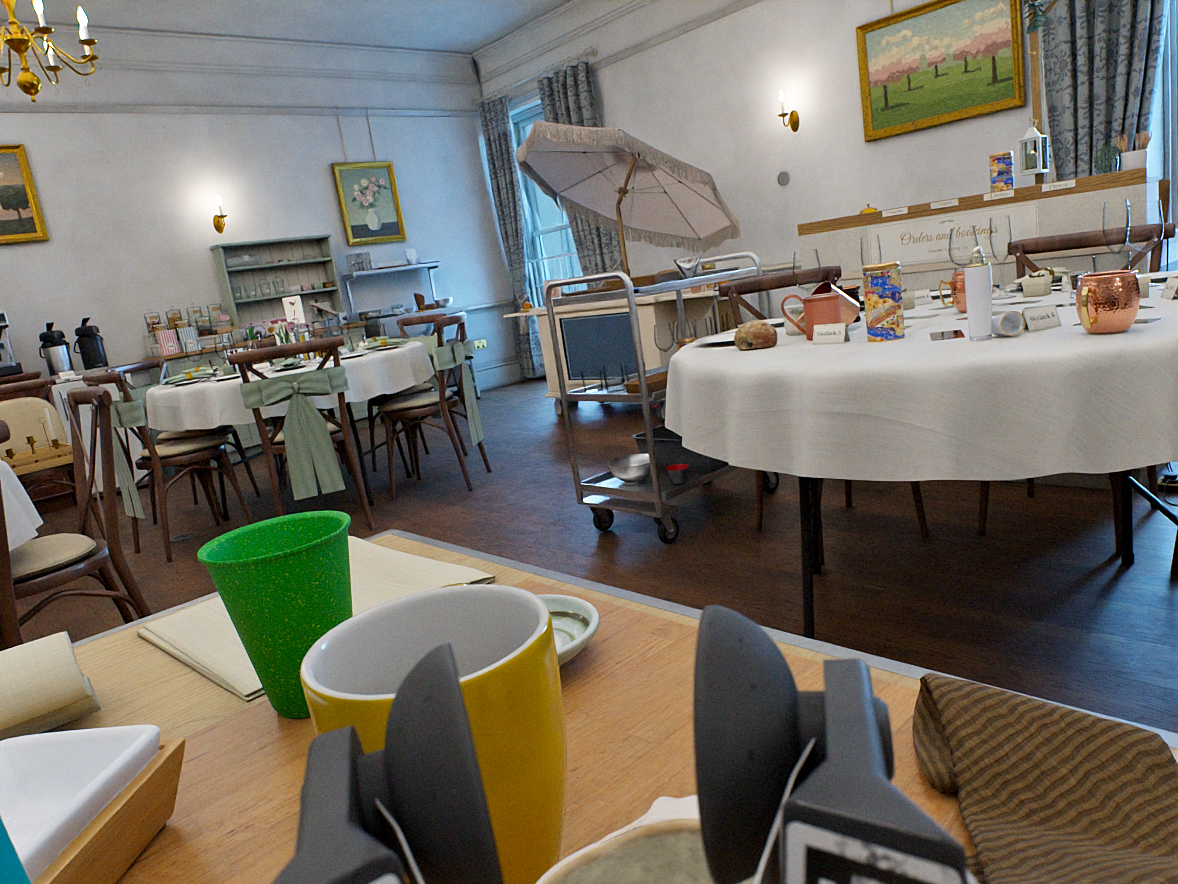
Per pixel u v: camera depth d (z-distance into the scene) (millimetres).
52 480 4024
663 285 2718
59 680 473
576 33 6795
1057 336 1391
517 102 7558
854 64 5172
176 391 3676
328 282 6775
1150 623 1856
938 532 2608
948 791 314
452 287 7820
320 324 6621
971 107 4704
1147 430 1225
